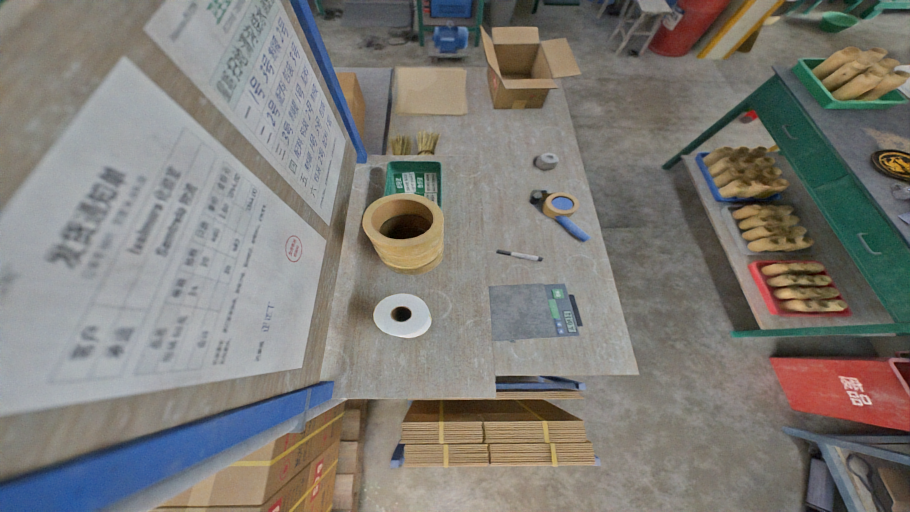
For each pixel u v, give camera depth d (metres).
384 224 0.460
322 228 0.423
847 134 1.191
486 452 0.899
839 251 1.639
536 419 0.954
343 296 0.501
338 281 0.513
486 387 0.443
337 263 0.484
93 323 0.144
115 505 0.153
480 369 0.454
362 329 0.478
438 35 2.430
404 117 1.225
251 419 0.251
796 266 1.486
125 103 0.158
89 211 0.142
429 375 0.449
